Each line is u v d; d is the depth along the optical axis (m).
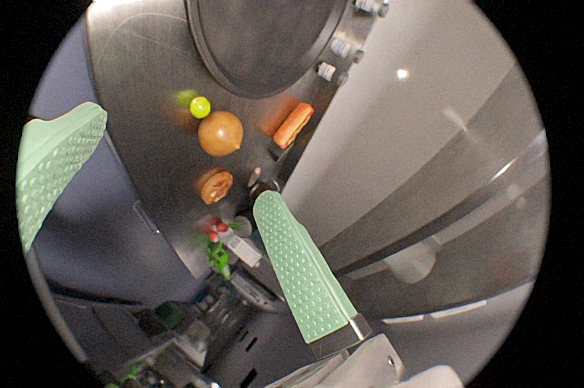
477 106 0.293
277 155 0.573
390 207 0.520
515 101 0.160
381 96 0.446
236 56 0.200
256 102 0.321
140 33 0.094
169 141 0.213
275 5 0.173
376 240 0.460
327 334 0.064
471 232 0.439
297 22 0.229
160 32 0.108
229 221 0.695
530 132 0.117
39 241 0.503
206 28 0.138
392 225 0.433
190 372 1.952
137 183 0.204
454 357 0.589
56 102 0.374
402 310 0.510
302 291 0.079
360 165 0.610
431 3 0.220
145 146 0.183
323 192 0.781
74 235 0.777
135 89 0.128
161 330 2.192
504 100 0.195
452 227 0.499
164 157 0.223
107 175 0.862
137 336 1.283
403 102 0.418
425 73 0.339
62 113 0.428
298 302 0.077
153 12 0.088
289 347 2.607
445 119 0.369
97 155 0.729
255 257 0.924
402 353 0.985
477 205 0.216
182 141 0.234
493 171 0.185
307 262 0.083
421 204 0.362
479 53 0.219
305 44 0.293
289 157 0.756
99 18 0.057
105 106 0.111
